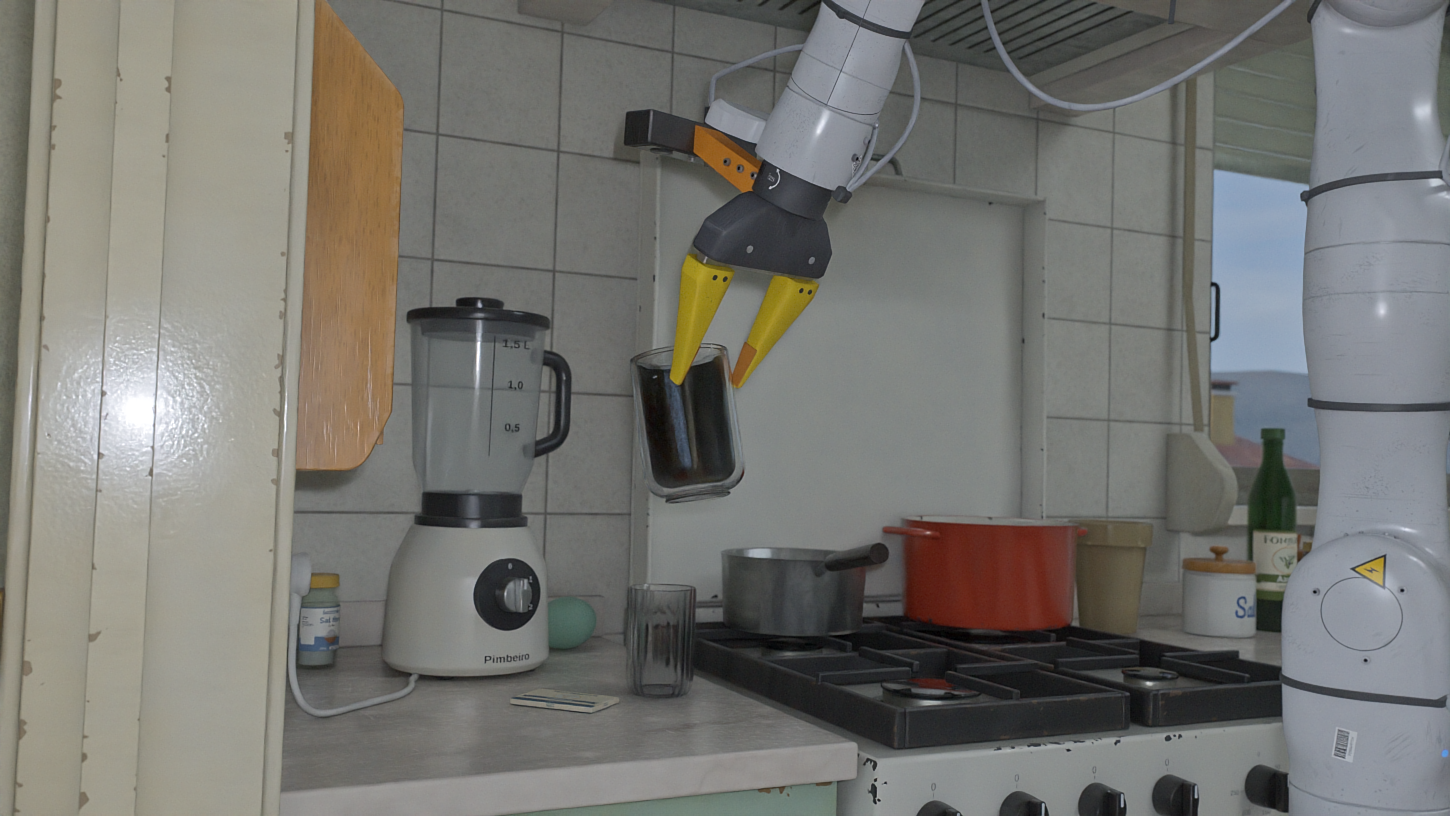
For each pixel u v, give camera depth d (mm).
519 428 1267
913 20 847
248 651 708
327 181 809
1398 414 785
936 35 1705
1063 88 1805
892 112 1770
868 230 1669
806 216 906
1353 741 748
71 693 669
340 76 814
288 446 728
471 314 1235
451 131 1493
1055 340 1889
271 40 722
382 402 821
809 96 872
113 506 670
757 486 1580
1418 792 737
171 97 698
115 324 673
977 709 1067
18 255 1293
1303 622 768
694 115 1634
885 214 1682
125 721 670
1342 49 831
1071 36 1692
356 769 876
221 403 705
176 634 692
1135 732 1132
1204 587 1716
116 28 687
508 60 1526
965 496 1720
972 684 1141
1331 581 757
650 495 1463
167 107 687
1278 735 1193
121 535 672
